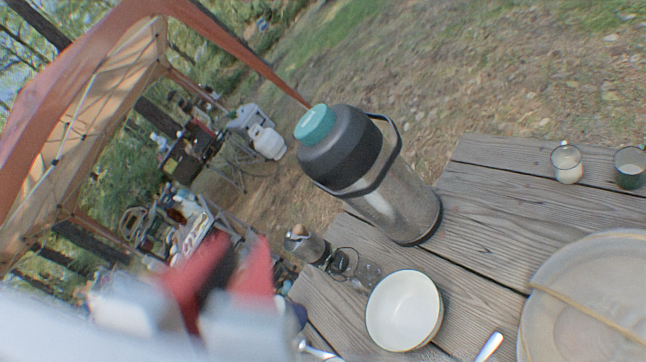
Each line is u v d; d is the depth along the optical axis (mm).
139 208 3654
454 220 563
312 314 684
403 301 537
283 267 1877
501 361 357
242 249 2270
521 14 1812
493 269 450
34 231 2770
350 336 574
